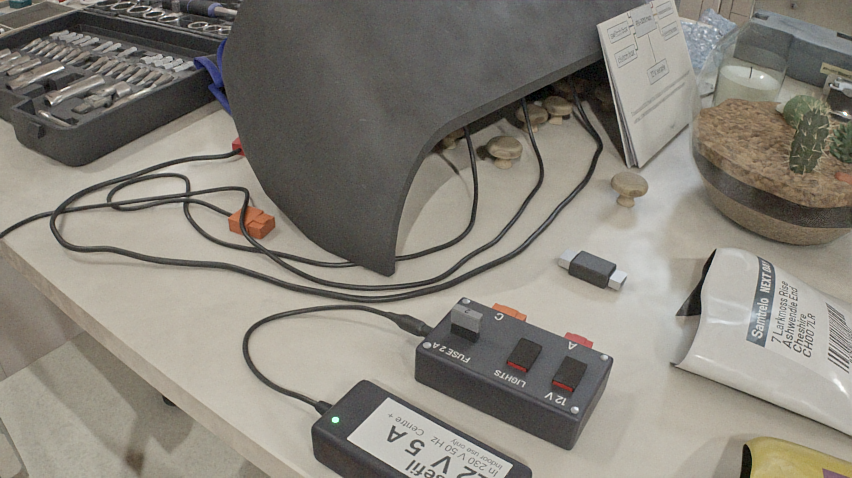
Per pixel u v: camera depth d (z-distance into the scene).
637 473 0.376
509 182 0.642
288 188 0.523
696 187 0.653
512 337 0.424
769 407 0.418
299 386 0.423
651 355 0.457
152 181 0.620
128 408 0.726
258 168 0.545
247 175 0.634
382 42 0.476
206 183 0.620
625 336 0.473
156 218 0.570
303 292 0.495
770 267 0.473
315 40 0.471
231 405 0.407
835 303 0.477
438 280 0.513
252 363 0.432
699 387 0.433
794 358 0.411
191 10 0.985
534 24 0.586
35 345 1.159
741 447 0.391
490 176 0.650
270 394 0.416
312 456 0.379
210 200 0.596
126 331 0.454
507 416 0.400
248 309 0.480
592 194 0.631
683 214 0.610
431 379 0.420
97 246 0.510
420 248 0.550
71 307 0.490
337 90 0.468
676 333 0.476
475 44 0.530
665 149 0.718
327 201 0.496
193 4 0.981
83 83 0.737
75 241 0.537
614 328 0.479
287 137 0.501
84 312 0.474
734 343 0.419
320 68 0.470
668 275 0.533
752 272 0.467
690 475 0.374
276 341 0.455
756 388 0.404
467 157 0.679
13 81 0.743
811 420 0.408
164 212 0.578
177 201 0.582
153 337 0.451
